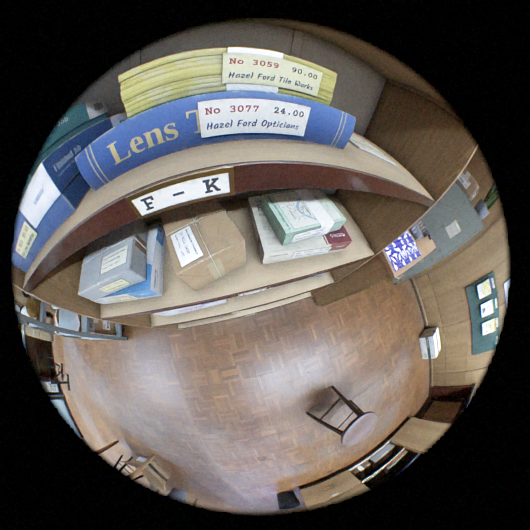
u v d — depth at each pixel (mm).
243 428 652
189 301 343
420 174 182
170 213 314
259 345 977
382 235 405
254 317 1065
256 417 711
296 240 354
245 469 382
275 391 824
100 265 220
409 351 924
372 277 547
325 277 777
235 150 88
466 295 424
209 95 53
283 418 712
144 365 778
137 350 821
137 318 493
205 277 324
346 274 656
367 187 117
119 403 501
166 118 56
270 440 598
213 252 276
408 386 713
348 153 121
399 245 493
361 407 708
